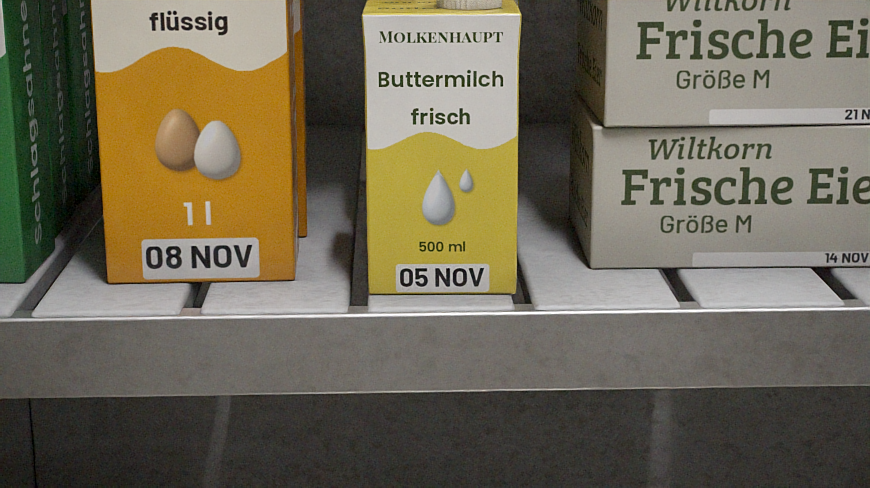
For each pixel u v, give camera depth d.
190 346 0.676
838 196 0.726
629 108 0.710
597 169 0.721
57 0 0.801
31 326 0.671
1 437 1.164
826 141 0.719
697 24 0.702
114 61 0.685
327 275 0.726
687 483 1.194
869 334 0.685
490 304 0.681
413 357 0.680
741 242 0.731
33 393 0.679
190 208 0.705
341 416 1.169
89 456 1.171
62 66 0.811
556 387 0.687
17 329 0.671
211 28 0.684
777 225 0.729
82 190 0.868
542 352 0.682
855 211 0.728
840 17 0.703
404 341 0.678
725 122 0.714
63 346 0.674
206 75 0.689
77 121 0.856
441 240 0.688
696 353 0.685
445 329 0.678
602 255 0.732
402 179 0.680
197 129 0.695
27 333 0.671
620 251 0.732
